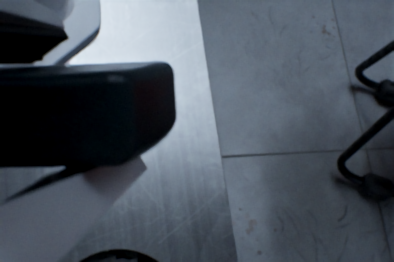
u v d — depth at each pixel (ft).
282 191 4.634
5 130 0.267
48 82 0.262
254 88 4.863
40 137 0.265
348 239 4.656
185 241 1.229
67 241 0.222
